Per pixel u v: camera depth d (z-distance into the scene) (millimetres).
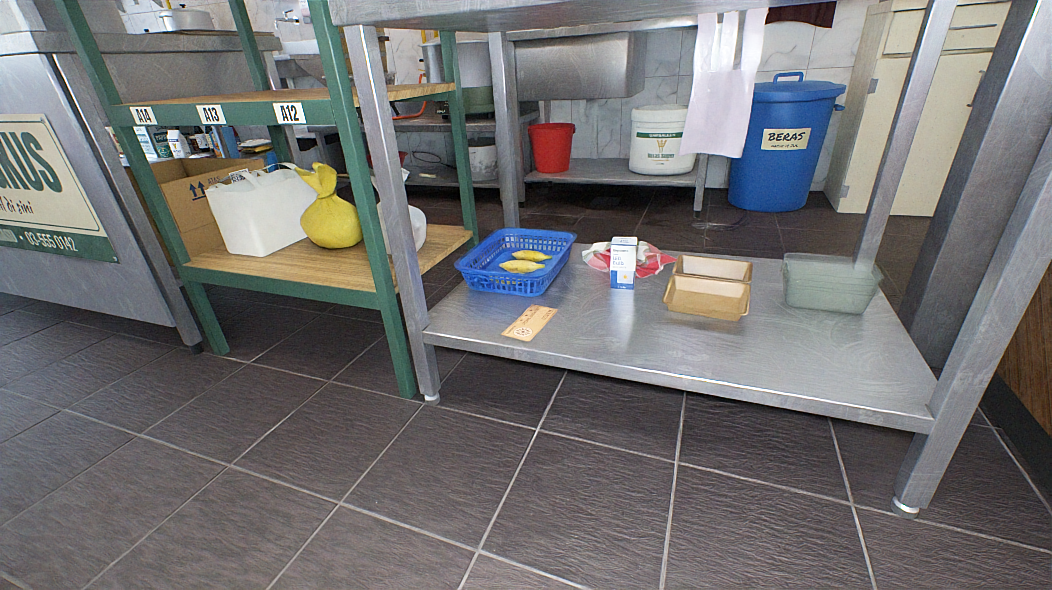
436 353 1333
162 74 1263
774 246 1877
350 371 1279
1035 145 904
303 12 3044
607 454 962
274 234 1290
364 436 1052
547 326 1009
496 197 2793
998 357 635
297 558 801
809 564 740
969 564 729
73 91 1070
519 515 847
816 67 2276
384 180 873
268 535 843
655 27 1932
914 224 1997
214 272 1211
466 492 899
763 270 1192
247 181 1355
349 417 1112
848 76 2249
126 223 1184
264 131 3728
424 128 2529
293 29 3222
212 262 1255
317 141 2870
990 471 877
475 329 1016
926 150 1965
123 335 1540
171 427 1120
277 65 3015
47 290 1489
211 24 3156
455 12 680
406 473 949
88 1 1105
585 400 1115
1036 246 567
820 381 796
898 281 1553
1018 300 598
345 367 1302
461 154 1266
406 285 974
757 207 2255
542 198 2713
